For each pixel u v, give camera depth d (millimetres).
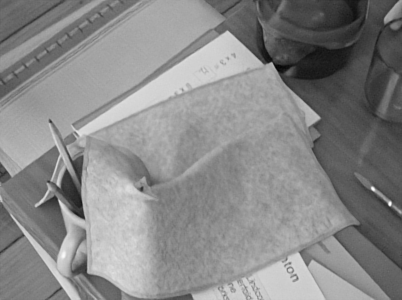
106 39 1333
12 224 1715
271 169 916
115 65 1312
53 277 1664
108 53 1321
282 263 861
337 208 900
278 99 975
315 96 994
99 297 868
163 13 1362
